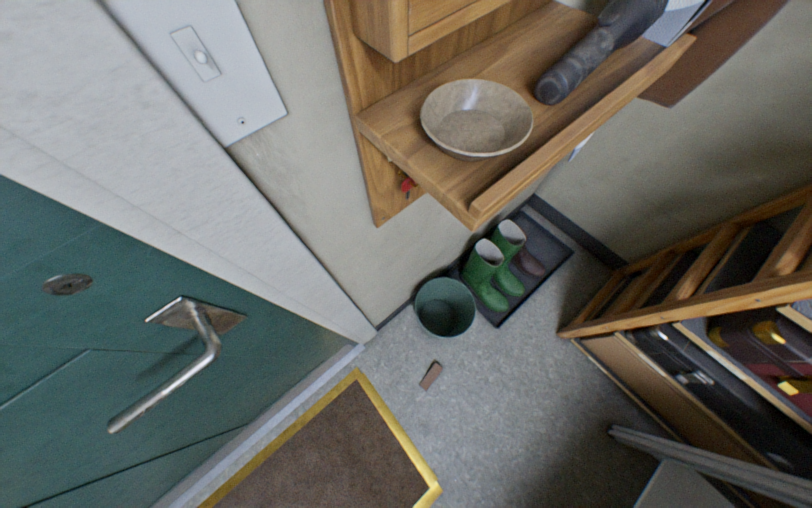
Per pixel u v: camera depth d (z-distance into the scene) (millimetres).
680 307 677
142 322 276
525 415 1103
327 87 222
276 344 564
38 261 178
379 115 242
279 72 190
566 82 215
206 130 174
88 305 223
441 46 256
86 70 122
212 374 475
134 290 242
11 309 188
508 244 1059
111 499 584
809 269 479
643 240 1144
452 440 1076
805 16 571
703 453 734
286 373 792
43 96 119
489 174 208
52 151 133
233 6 146
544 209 1470
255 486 1032
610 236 1257
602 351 1055
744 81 685
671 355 780
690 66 578
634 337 852
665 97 639
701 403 802
